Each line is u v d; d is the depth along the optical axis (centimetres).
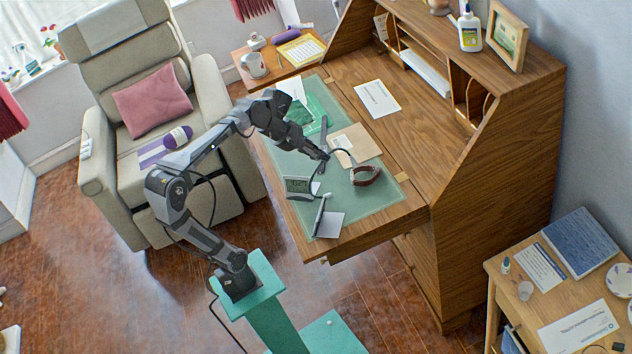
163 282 235.6
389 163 143.9
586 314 106.2
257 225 245.4
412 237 164.1
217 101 218.4
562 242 120.5
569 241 120.2
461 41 123.4
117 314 228.5
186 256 243.7
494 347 155.5
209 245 110.8
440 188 125.8
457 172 122.1
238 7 299.4
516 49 109.3
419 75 170.2
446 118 150.6
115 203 223.0
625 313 102.0
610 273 109.8
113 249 262.4
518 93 111.7
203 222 237.3
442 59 139.0
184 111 243.7
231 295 124.9
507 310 125.7
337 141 156.5
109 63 235.4
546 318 109.8
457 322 174.0
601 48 96.3
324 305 202.6
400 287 198.2
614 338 98.9
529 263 122.2
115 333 220.3
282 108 117.5
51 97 312.5
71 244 276.0
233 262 116.3
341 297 203.1
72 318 234.0
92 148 224.2
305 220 137.6
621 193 109.9
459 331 176.3
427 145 144.7
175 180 96.1
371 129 157.0
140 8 225.0
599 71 100.8
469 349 169.8
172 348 206.6
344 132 158.7
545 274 118.3
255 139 169.9
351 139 155.4
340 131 159.6
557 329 106.5
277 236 236.7
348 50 192.4
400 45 166.7
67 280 255.1
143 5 224.7
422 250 157.1
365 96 169.6
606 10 88.4
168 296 228.4
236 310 123.2
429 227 137.0
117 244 264.4
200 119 239.7
